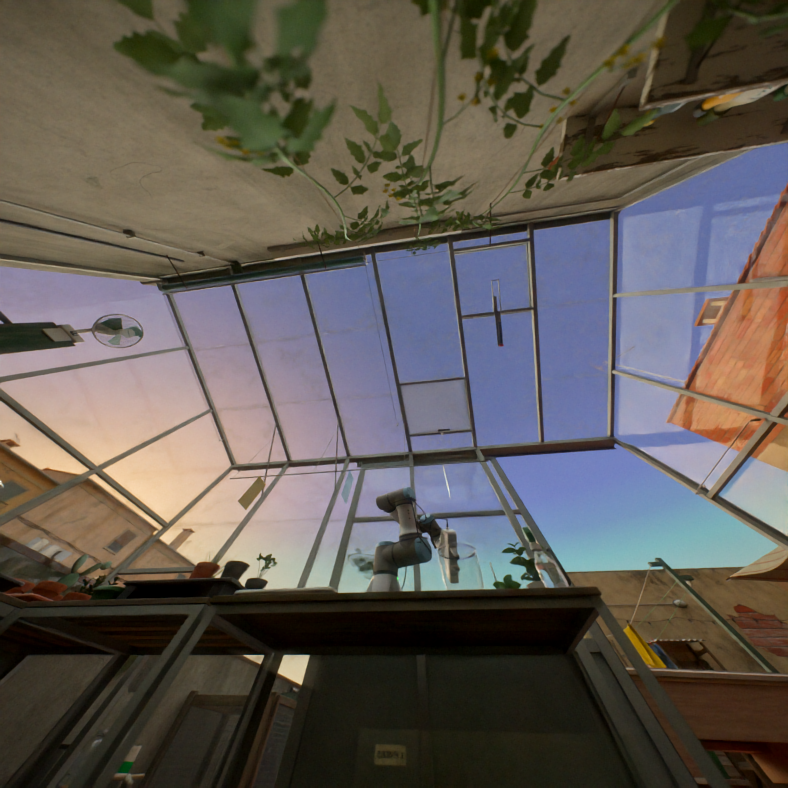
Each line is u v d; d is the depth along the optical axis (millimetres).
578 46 476
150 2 279
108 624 787
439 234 1416
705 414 4853
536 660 828
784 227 3483
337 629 757
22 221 846
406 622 708
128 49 300
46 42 368
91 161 616
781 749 934
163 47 311
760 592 4142
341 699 796
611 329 1713
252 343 1892
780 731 768
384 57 454
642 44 490
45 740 724
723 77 453
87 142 557
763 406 4013
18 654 940
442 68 305
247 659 2005
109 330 1042
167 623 768
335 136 635
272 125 200
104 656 1212
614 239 1578
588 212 1528
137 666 902
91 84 435
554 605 569
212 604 660
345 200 984
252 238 1276
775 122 666
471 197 1107
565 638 745
